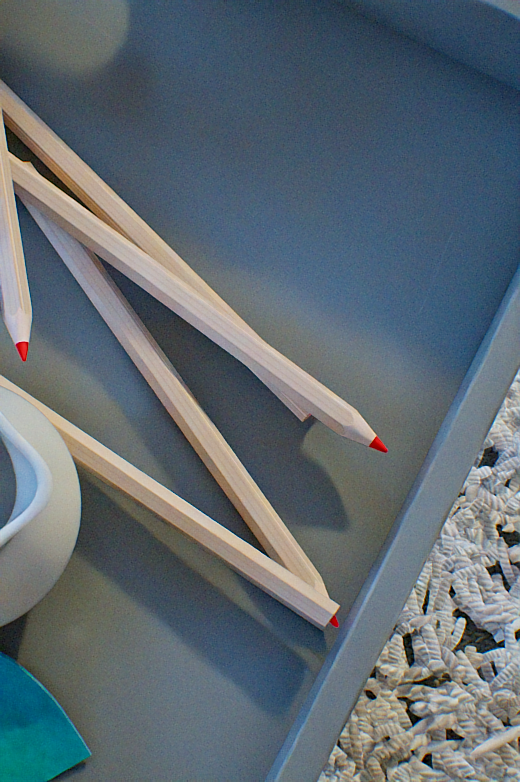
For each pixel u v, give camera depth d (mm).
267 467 542
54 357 548
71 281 553
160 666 531
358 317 551
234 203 557
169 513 526
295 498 540
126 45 567
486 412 493
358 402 546
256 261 554
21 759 525
